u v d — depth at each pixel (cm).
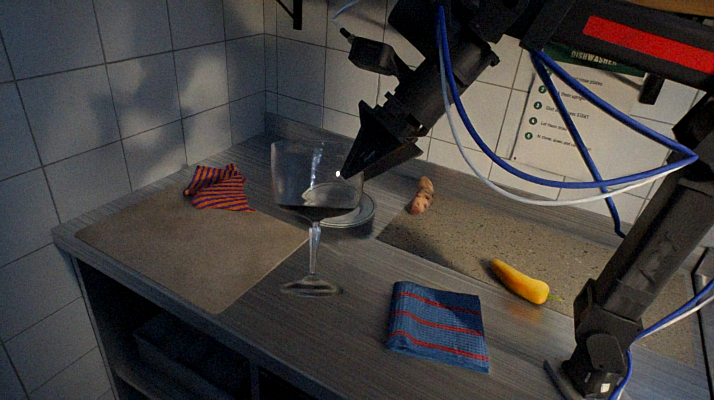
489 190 101.8
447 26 44.6
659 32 38.9
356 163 47.3
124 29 82.8
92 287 92.3
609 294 52.0
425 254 85.1
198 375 95.7
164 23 89.7
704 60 38.7
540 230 96.0
